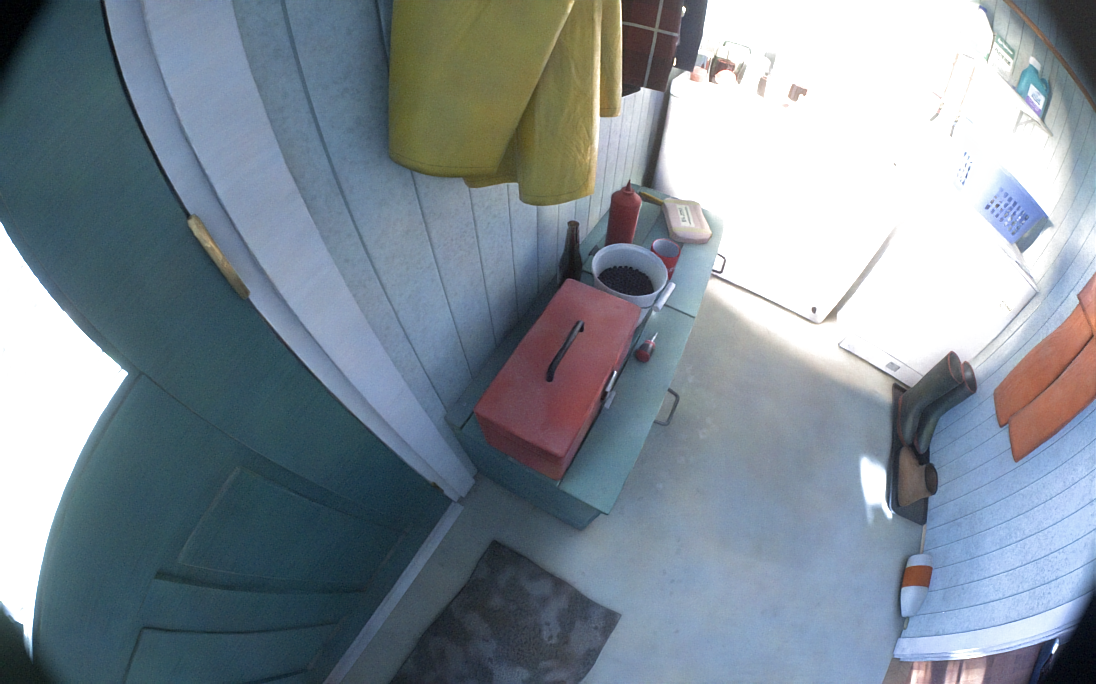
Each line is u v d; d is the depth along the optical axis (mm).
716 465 1118
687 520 1015
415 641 789
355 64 249
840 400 1238
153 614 173
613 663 763
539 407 581
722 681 688
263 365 308
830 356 1369
